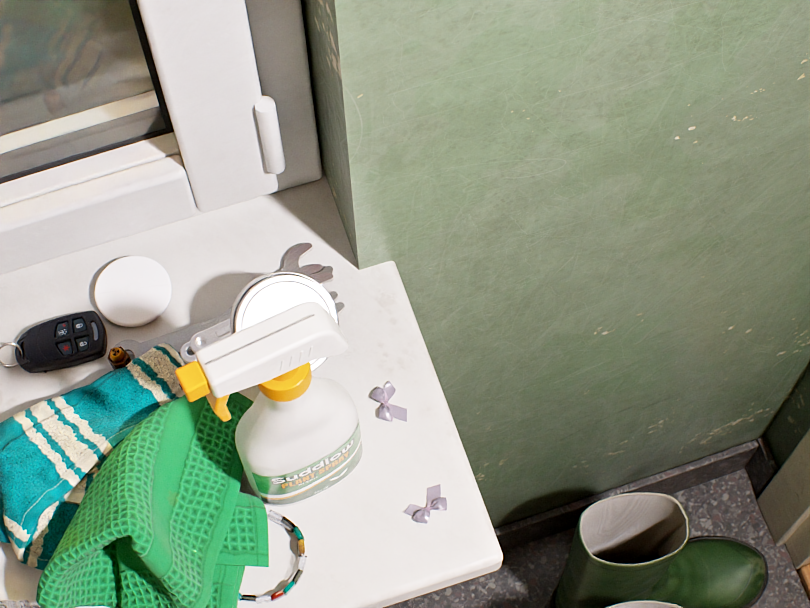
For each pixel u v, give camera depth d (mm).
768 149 1058
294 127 974
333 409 855
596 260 1141
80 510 887
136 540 845
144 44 858
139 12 829
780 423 1781
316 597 913
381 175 906
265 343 750
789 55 935
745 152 1050
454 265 1063
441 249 1031
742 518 1905
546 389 1386
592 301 1218
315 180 1049
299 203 1043
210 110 884
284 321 756
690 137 999
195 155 925
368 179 905
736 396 1636
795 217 1199
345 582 918
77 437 933
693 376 1509
